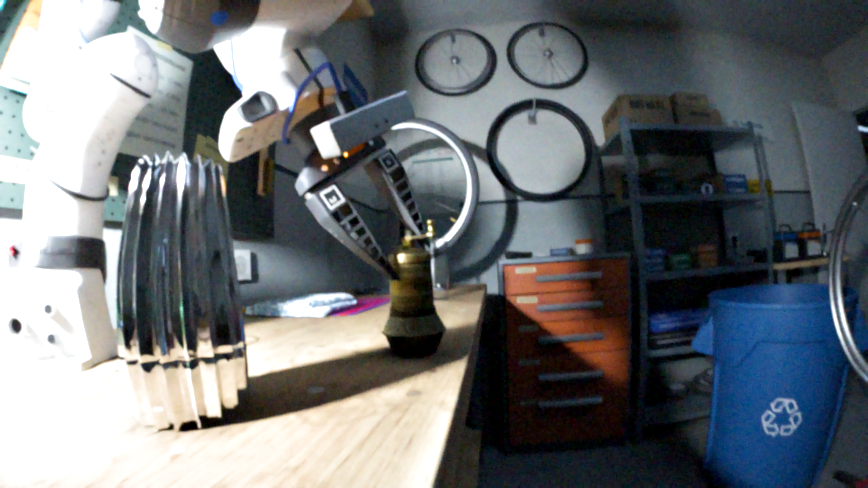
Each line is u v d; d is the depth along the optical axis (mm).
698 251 1397
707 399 1399
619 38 1848
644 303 1371
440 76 2023
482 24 1991
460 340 389
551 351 1420
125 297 144
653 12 1696
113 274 452
